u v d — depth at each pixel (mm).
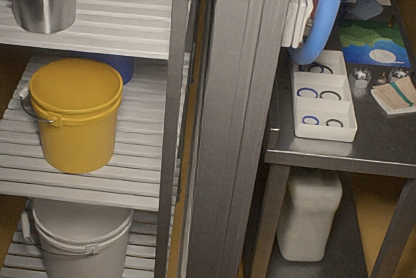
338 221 2135
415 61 1807
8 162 1648
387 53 1834
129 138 1735
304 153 1498
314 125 1513
